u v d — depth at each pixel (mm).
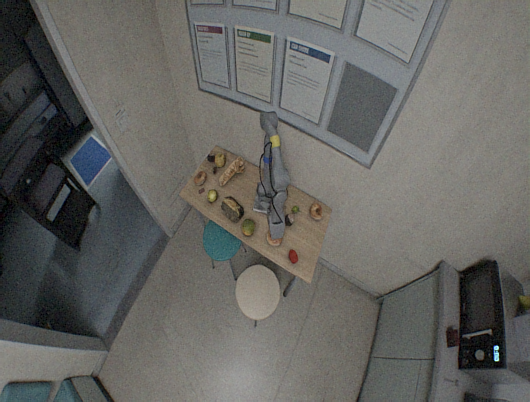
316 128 851
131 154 1047
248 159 1312
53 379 684
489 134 373
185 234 1841
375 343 1360
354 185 955
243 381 1287
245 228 1012
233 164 1192
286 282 1672
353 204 1048
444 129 496
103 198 1994
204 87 1032
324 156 949
